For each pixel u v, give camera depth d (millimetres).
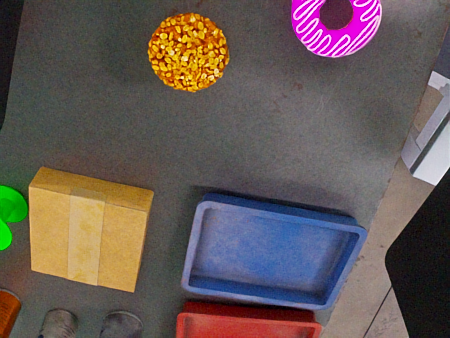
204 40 512
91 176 634
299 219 630
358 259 1900
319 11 509
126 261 655
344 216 668
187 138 601
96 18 513
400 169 1652
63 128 592
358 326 2151
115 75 552
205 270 728
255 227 678
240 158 617
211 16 513
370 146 606
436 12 506
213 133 597
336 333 2179
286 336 823
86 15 511
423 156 612
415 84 557
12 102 570
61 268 666
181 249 708
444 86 1234
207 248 701
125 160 619
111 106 575
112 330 752
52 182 600
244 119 585
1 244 617
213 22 510
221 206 618
